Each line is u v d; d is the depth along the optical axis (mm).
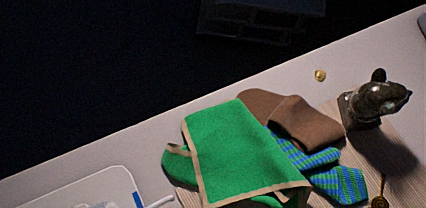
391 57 689
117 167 576
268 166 582
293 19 1574
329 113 643
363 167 617
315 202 594
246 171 594
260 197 581
